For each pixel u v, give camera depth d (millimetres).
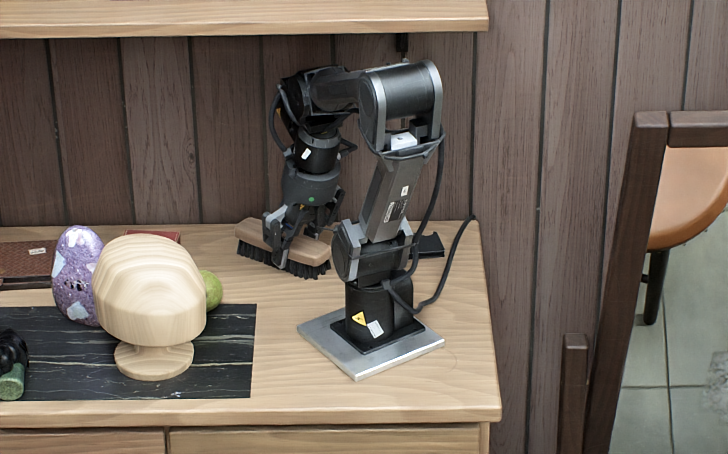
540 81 2537
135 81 2538
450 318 2433
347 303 2349
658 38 2501
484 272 2535
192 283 2259
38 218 2656
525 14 2483
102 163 2607
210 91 2546
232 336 2404
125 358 2338
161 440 2309
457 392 2292
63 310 2433
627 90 2543
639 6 2476
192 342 2394
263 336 2405
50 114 2566
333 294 2488
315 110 2342
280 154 2599
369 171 2613
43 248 2560
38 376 2335
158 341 2265
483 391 2292
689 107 2557
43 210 2649
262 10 2265
